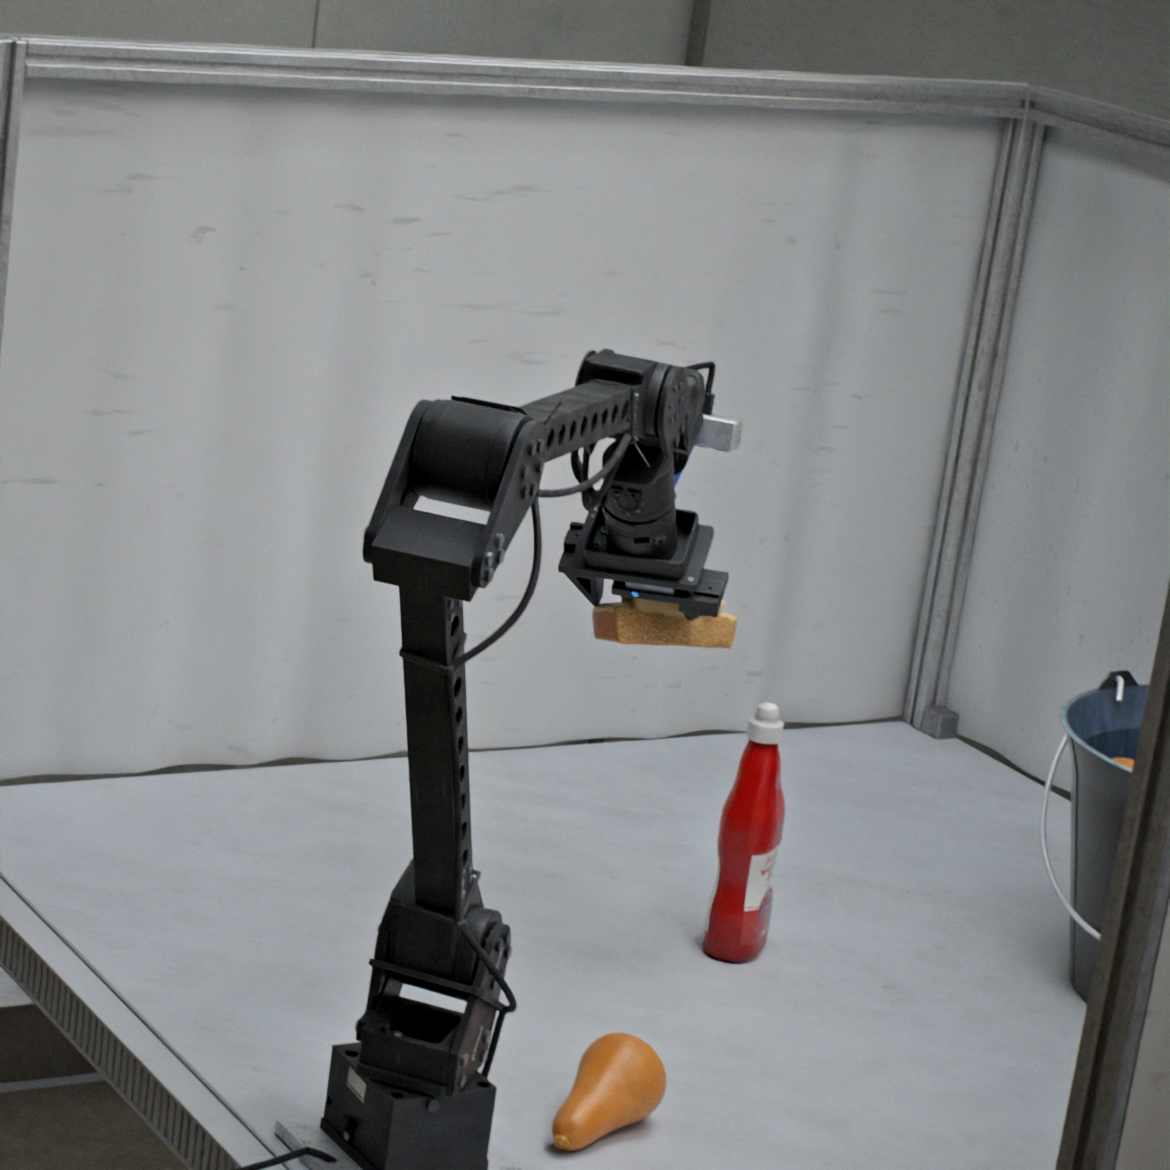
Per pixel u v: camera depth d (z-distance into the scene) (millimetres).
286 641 3120
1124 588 3265
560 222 3114
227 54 2847
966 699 3474
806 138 3222
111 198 2882
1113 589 3277
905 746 3425
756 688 3400
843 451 3372
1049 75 3559
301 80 2890
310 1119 2385
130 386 2946
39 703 3012
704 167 3172
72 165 2855
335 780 3118
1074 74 3523
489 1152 2368
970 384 3394
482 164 3054
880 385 3364
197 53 2833
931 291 3364
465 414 2136
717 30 4127
